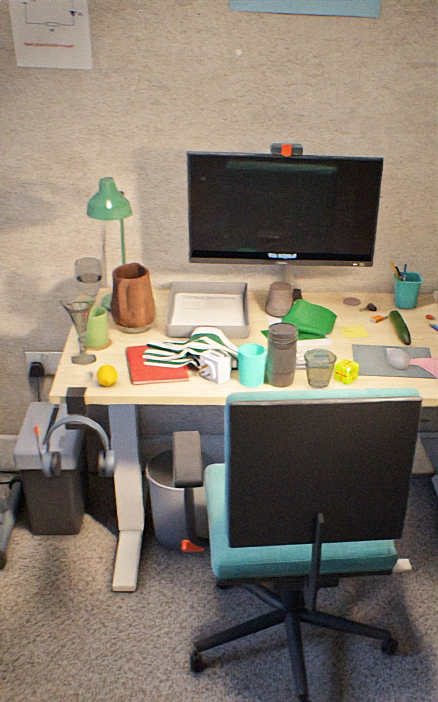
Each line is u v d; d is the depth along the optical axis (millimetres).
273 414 1822
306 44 2514
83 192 2702
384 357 2548
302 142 2668
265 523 1982
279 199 2471
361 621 2691
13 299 2881
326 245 2558
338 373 2405
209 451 3258
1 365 3012
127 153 2647
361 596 2784
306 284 2930
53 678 2442
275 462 1891
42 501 2862
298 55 2529
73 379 2351
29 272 2833
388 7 2476
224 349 2411
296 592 2489
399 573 2885
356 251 2575
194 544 2328
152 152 2651
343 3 2459
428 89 2609
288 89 2579
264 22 2474
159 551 2913
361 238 2554
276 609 2549
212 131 2630
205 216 2482
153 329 2626
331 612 2717
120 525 2923
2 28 2432
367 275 2928
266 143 2661
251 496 1933
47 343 2979
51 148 2622
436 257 2911
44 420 2897
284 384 2363
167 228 2786
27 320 2926
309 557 2188
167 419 3184
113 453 2341
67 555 2872
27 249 2790
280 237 2534
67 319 2935
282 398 1833
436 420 3276
